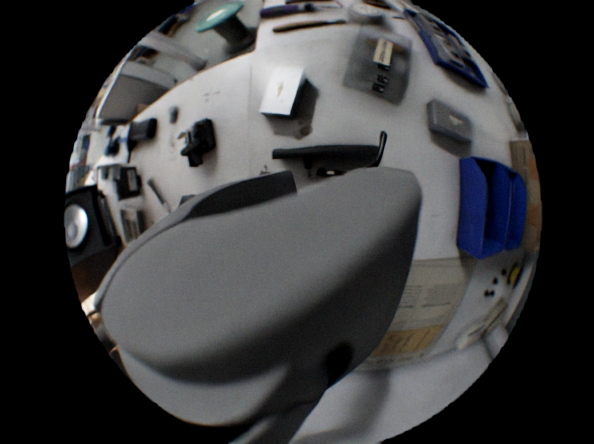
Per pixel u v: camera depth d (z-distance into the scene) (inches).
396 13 5.31
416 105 8.24
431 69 7.00
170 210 13.14
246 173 11.16
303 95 9.47
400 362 12.56
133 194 11.91
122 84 15.20
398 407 6.93
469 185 7.55
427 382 8.73
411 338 11.60
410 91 8.06
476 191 6.87
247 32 32.34
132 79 17.57
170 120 10.70
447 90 7.18
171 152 11.95
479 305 9.80
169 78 36.07
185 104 10.82
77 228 7.87
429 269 10.13
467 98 6.75
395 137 9.09
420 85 7.73
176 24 27.23
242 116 10.37
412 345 11.77
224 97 10.23
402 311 11.16
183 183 12.27
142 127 10.64
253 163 10.94
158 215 13.66
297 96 8.91
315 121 9.75
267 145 10.55
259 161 10.85
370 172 2.19
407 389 9.13
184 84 10.40
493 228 7.54
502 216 6.37
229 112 10.44
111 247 13.77
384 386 10.85
